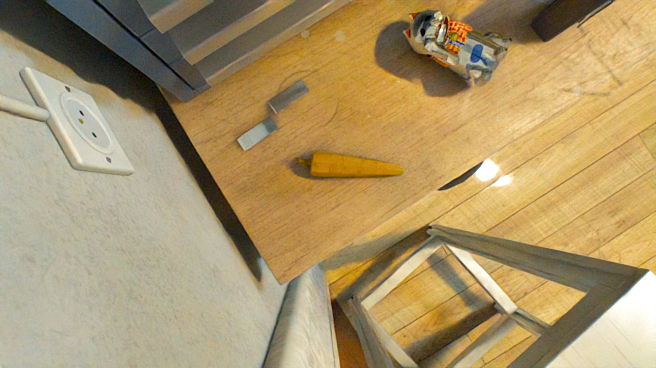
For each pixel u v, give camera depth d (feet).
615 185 4.478
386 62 1.723
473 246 3.115
